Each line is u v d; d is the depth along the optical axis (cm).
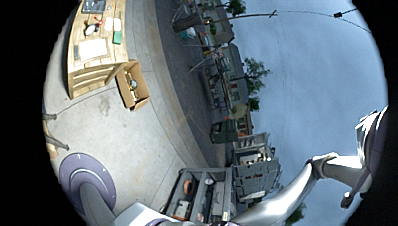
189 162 166.8
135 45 83.9
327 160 13.0
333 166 8.8
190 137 198.8
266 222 9.1
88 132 29.1
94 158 26.8
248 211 13.5
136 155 72.2
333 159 11.4
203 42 472.8
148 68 111.6
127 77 69.9
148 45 109.9
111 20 19.5
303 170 19.3
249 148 530.0
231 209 66.0
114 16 20.2
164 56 152.4
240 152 531.9
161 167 99.9
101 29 15.7
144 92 88.3
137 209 9.8
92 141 31.0
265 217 10.1
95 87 38.3
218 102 366.3
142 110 95.4
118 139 57.7
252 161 567.4
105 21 15.6
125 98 65.4
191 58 292.1
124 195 37.9
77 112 20.7
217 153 365.4
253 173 350.6
